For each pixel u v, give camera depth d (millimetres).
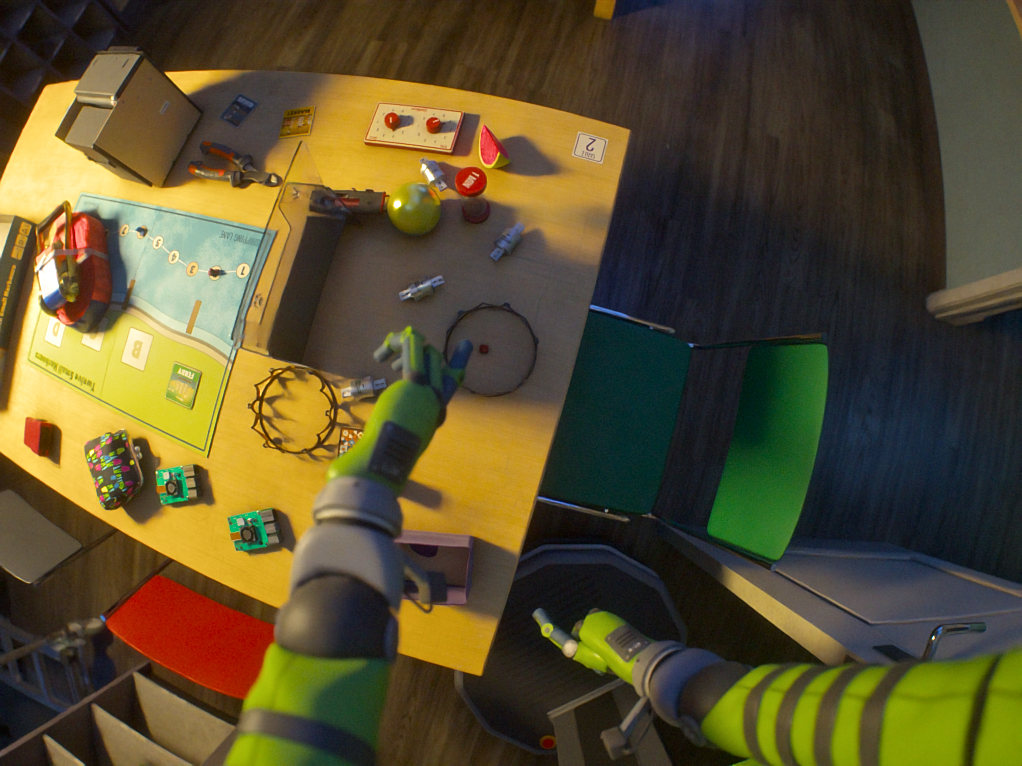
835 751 180
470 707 1145
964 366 1416
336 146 714
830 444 1416
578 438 982
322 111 718
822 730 194
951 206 1309
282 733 185
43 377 707
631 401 984
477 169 601
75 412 702
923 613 632
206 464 693
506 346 694
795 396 707
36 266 596
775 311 1440
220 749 1144
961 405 1410
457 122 696
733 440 830
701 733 307
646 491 972
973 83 1097
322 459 690
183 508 690
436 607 677
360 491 311
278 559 684
